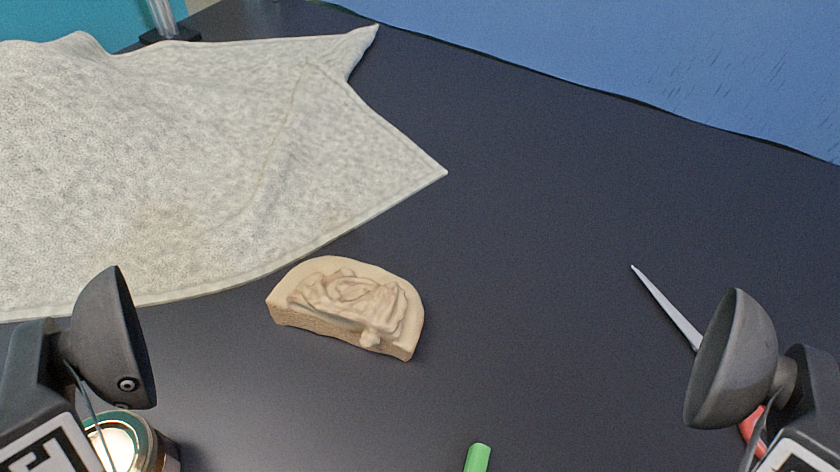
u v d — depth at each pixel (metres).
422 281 0.398
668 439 0.325
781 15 0.493
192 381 0.324
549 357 0.360
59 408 0.085
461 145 0.532
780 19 0.495
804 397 0.097
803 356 0.105
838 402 0.092
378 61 0.644
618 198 0.492
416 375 0.341
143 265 0.381
